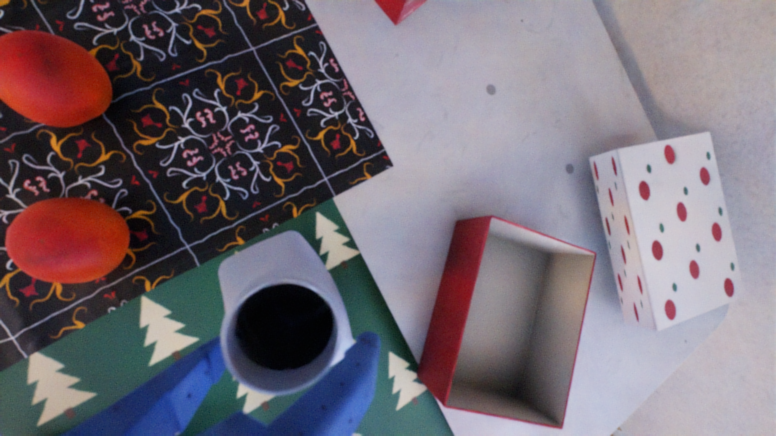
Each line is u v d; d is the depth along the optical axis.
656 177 0.320
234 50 0.271
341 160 0.290
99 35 0.246
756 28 0.320
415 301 0.302
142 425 0.096
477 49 0.335
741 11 0.323
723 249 0.339
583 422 0.344
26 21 0.235
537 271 0.335
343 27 0.298
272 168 0.274
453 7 0.330
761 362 0.479
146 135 0.250
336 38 0.296
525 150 0.344
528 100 0.348
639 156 0.316
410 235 0.304
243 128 0.269
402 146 0.307
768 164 0.363
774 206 0.377
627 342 0.365
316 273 0.140
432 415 0.300
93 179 0.240
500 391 0.316
